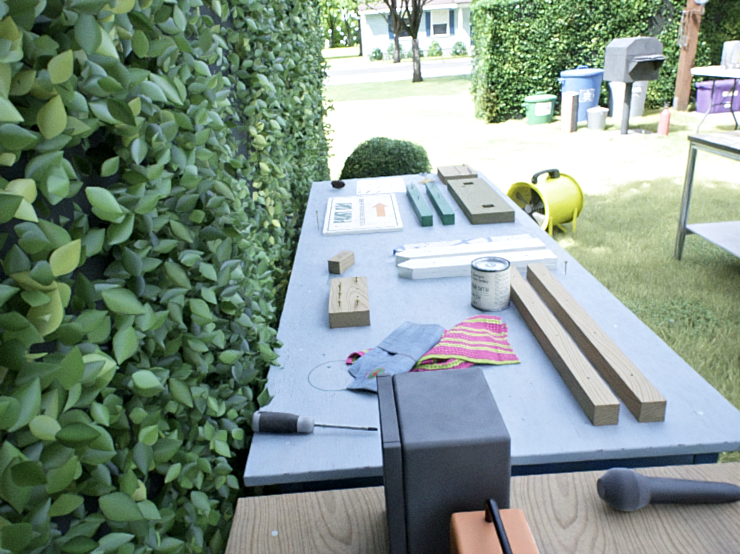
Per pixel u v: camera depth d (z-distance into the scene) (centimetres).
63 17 52.4
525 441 88.8
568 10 840.0
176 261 84.8
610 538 71.4
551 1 840.4
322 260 169.0
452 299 138.0
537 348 114.3
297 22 239.8
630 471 74.7
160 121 71.3
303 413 99.2
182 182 75.1
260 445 92.1
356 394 103.5
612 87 839.9
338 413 98.5
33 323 43.9
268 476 85.7
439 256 157.8
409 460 58.5
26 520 37.3
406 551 62.9
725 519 73.2
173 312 66.3
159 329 66.3
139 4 70.5
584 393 93.8
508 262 131.2
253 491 99.6
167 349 69.7
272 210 171.4
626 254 348.4
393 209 210.2
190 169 75.4
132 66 67.7
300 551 72.5
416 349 109.9
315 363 114.5
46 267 43.5
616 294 301.4
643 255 341.2
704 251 345.5
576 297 134.6
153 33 75.0
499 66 866.2
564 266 152.5
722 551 69.0
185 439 78.2
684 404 95.0
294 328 129.3
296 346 121.5
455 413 62.2
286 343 123.0
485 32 842.9
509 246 160.0
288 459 88.5
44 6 49.1
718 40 868.0
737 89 817.9
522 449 87.1
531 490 79.4
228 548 73.7
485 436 58.4
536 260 150.0
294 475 85.8
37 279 42.1
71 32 54.8
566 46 855.4
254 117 150.6
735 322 265.2
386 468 58.7
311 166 288.0
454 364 107.4
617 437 88.4
